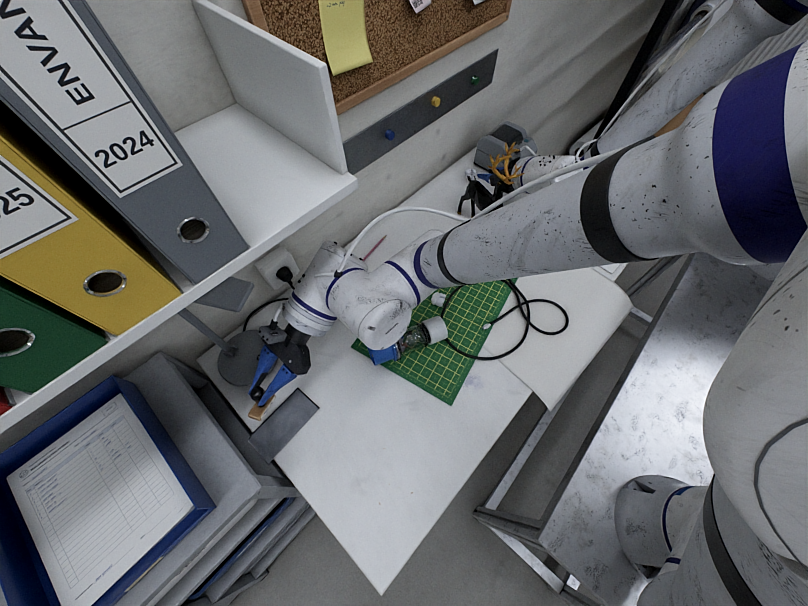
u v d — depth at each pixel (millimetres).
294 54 369
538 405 1525
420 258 526
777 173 152
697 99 2455
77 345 323
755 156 157
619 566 610
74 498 585
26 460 626
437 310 919
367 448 745
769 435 59
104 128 243
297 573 1222
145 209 295
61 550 548
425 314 913
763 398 57
